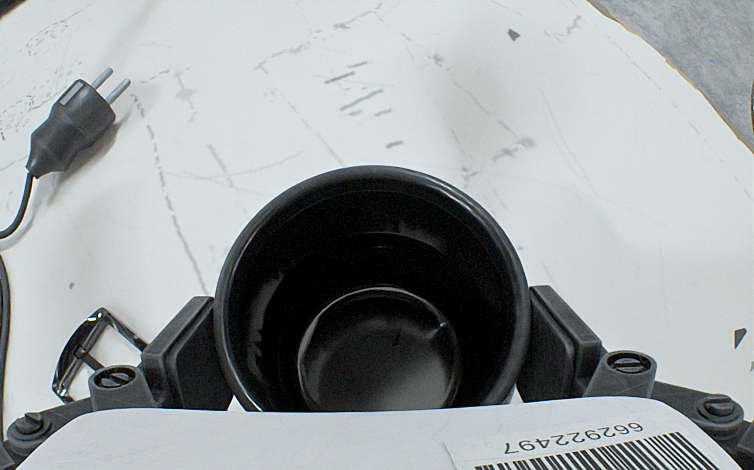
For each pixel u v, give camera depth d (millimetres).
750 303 209
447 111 258
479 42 278
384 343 202
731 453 70
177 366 101
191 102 267
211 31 290
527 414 67
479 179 241
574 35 281
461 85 265
